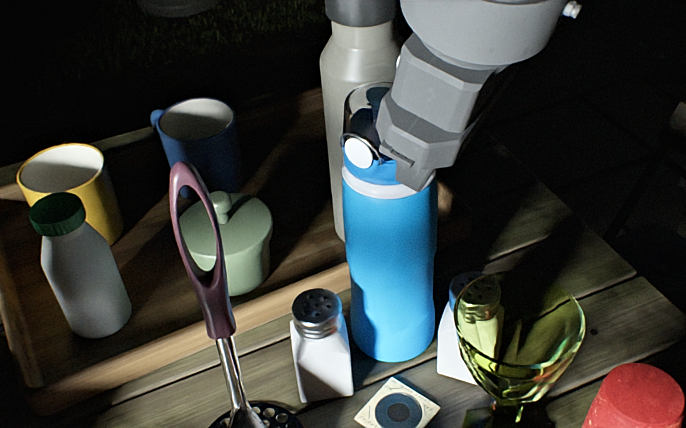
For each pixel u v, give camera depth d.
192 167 0.443
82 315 0.679
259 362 0.683
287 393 0.657
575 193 1.944
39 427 0.648
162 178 0.875
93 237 0.652
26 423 0.652
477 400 0.642
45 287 0.758
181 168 0.438
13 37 2.689
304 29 2.647
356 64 0.629
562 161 2.043
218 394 0.660
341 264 0.718
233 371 0.527
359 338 0.671
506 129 2.164
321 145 0.905
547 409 0.632
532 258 0.759
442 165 0.462
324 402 0.655
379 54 0.628
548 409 0.632
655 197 1.916
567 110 2.213
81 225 0.639
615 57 2.403
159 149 0.892
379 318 0.636
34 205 0.633
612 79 2.314
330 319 0.589
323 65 0.650
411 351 0.664
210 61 2.527
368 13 0.600
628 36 2.490
